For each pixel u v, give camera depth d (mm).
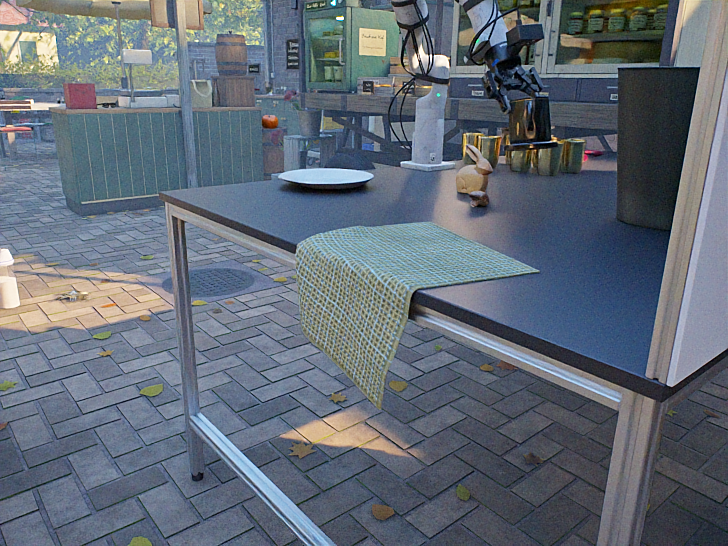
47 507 1557
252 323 2758
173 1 4897
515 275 838
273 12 9089
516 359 679
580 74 2839
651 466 597
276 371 2302
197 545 1436
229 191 1448
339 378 2261
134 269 3521
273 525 1503
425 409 2053
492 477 1699
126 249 3932
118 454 1779
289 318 2825
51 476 1674
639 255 951
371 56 4078
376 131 6731
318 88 4253
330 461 1768
